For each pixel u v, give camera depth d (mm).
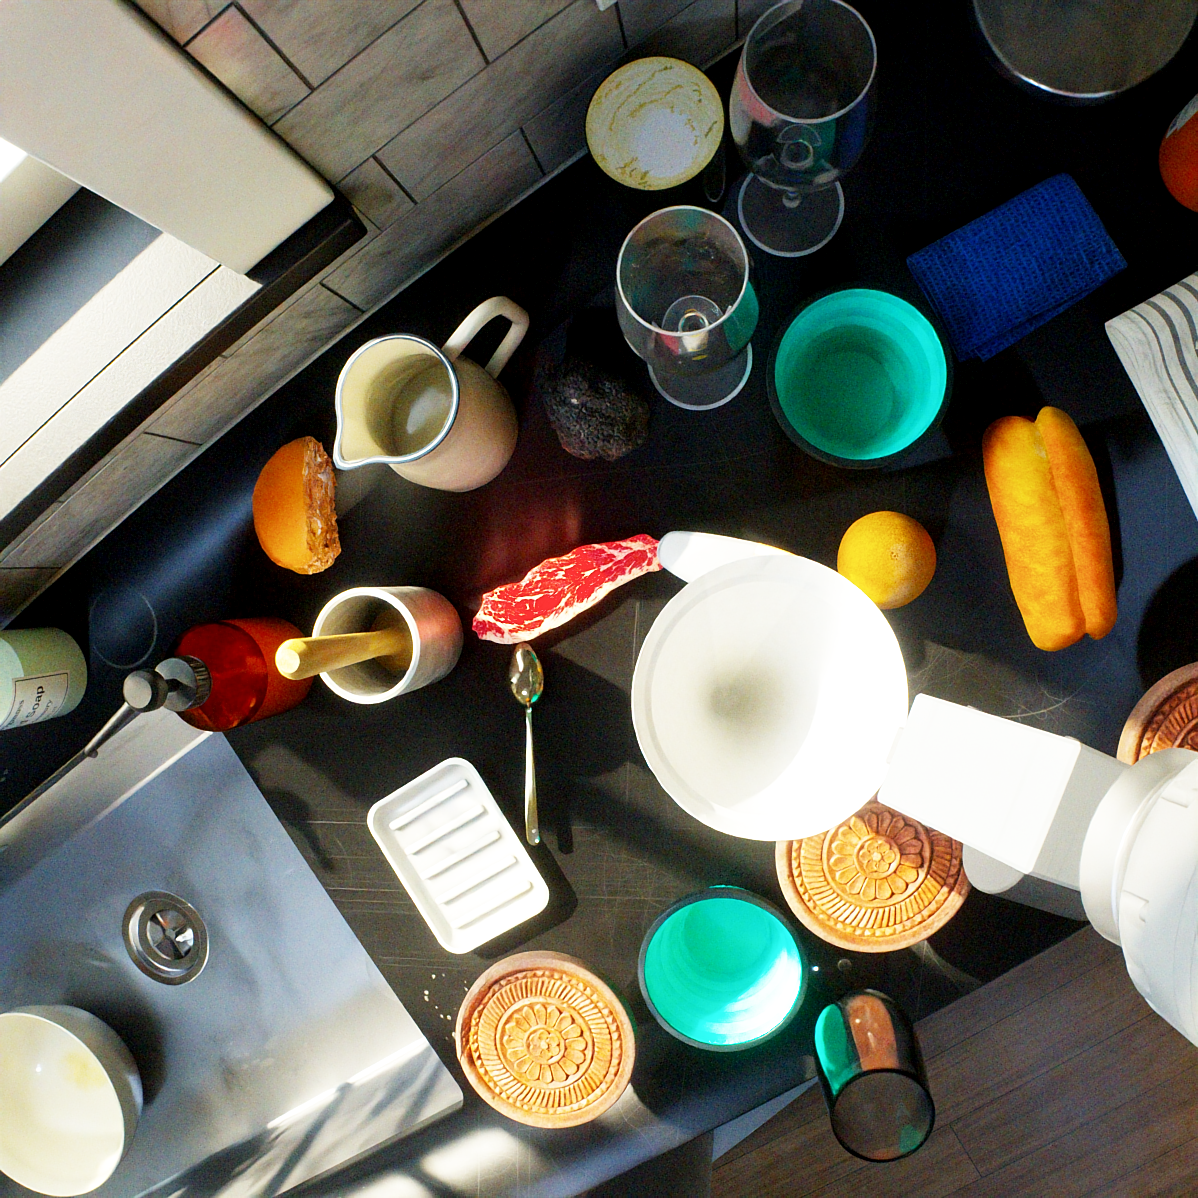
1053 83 560
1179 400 582
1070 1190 1618
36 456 556
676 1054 719
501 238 645
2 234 517
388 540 693
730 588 473
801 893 590
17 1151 1067
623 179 529
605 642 679
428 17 419
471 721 704
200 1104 1098
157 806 1044
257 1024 1068
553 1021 630
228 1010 1073
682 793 466
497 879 714
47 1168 1066
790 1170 1698
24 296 542
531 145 584
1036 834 303
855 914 586
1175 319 563
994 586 629
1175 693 534
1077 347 595
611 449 601
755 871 687
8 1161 1050
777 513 646
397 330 667
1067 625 579
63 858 1075
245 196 451
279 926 1044
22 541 656
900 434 586
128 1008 1097
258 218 474
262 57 383
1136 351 570
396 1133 814
